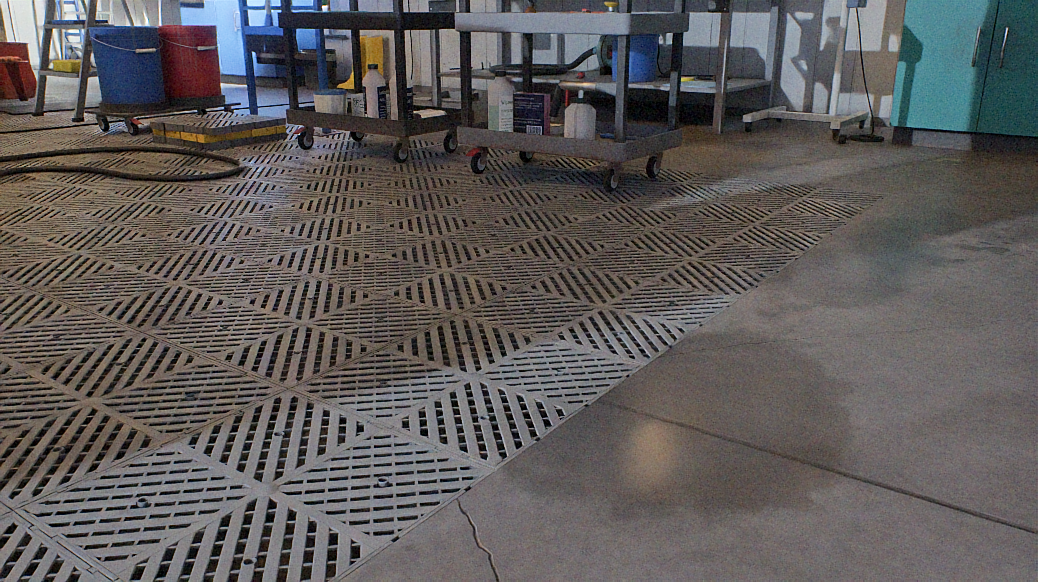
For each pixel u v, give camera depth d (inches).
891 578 33.33
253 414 46.91
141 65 147.98
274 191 103.73
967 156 128.09
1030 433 44.68
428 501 38.62
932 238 82.50
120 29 144.56
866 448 43.16
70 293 66.75
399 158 121.64
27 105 191.65
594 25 96.38
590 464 41.66
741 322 60.47
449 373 52.07
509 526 36.68
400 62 116.12
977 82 128.48
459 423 48.30
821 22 161.76
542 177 112.52
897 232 84.71
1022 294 66.37
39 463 44.06
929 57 131.43
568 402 48.63
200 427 45.36
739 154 129.85
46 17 173.77
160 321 60.70
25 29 303.75
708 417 46.44
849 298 65.46
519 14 101.94
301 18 124.46
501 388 50.06
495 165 121.17
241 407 47.65
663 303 64.38
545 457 42.31
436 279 70.05
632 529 36.46
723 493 39.17
